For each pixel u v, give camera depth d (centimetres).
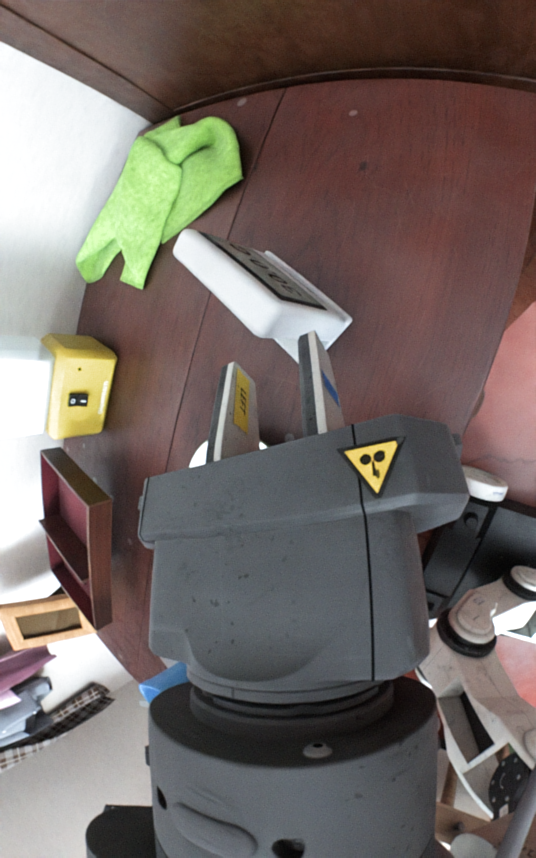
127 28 12.7
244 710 5.5
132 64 18.2
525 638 56.1
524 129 10.1
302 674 5.4
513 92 9.5
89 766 59.8
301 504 7.6
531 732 20.5
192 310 26.1
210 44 15.5
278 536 7.7
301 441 8.5
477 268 14.3
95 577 29.8
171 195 25.3
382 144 15.6
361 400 19.2
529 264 36.7
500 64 9.2
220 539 8.5
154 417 30.2
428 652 5.3
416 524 8.7
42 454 32.4
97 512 27.6
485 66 10.1
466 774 24.0
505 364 83.1
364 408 19.2
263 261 17.5
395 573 6.0
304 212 19.6
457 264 14.9
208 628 7.3
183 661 7.1
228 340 24.3
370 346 18.5
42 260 31.9
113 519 37.5
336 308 18.9
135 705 93.1
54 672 61.3
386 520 6.6
